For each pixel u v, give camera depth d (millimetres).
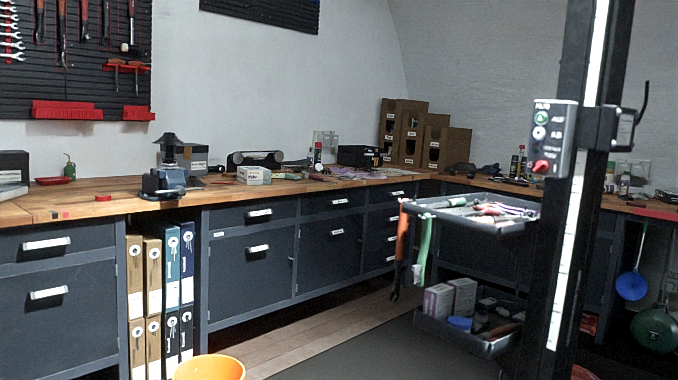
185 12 2585
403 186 3233
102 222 1770
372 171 3268
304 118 3381
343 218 2817
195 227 2135
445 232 3407
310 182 2658
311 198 2588
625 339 2849
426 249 1240
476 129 3938
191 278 2135
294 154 3366
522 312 1443
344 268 2903
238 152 2665
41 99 2116
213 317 2228
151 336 2033
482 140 3928
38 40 2024
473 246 3269
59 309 1701
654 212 2497
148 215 2198
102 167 2393
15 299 1585
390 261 3267
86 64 2227
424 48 3908
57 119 2180
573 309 1195
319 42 3365
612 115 1032
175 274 2054
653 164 3128
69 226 1683
